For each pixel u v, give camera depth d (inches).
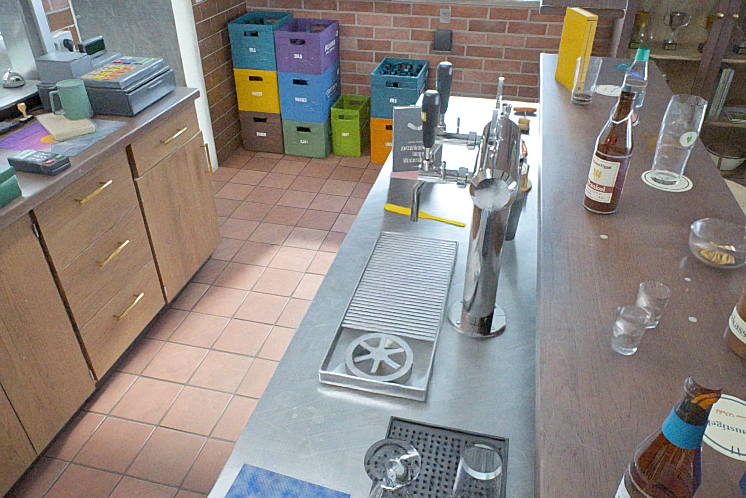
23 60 90.25
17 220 64.85
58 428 75.90
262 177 147.92
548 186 50.33
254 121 158.69
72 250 74.05
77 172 71.97
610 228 44.45
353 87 161.55
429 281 49.96
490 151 35.23
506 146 38.08
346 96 161.13
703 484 25.95
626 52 128.54
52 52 87.23
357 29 152.44
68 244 73.20
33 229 67.29
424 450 36.43
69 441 79.69
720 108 130.91
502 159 36.26
